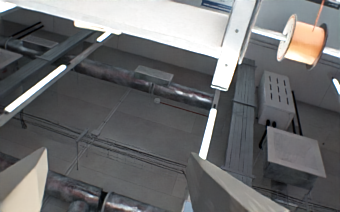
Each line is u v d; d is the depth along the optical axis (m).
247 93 4.595
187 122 4.710
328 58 5.419
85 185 2.969
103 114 4.483
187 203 2.366
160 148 4.105
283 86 4.730
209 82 5.934
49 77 3.524
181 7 0.752
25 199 0.078
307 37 0.584
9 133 3.779
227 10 5.418
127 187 3.450
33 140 3.765
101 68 4.670
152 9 0.694
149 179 3.613
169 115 4.774
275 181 3.587
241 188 0.084
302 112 5.656
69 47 4.779
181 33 0.596
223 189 0.083
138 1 0.728
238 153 3.387
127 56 6.212
